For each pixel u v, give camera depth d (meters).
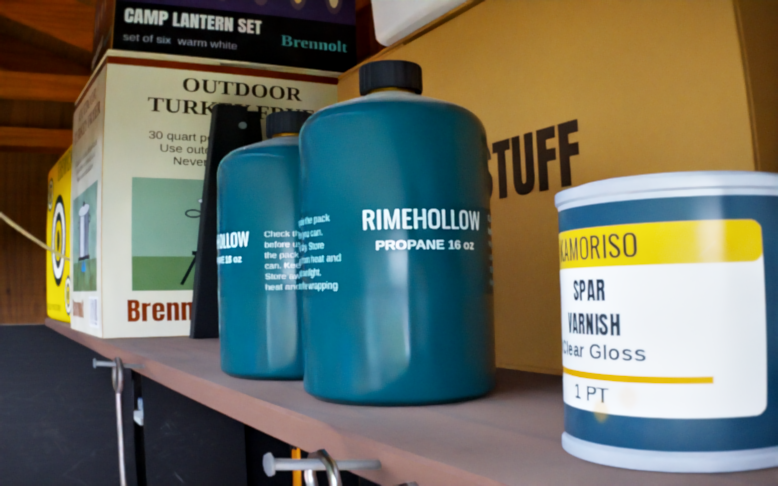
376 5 0.651
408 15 0.603
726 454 0.208
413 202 0.363
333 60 1.087
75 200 1.134
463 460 0.244
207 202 0.920
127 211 0.934
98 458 1.728
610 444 0.226
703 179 0.214
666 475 0.211
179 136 0.972
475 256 0.377
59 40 2.562
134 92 0.948
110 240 0.921
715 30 0.358
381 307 0.359
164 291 0.948
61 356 1.713
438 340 0.361
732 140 0.352
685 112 0.378
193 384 0.500
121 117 0.938
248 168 0.483
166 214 0.957
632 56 0.411
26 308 2.644
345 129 0.371
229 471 1.865
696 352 0.212
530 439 0.274
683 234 0.216
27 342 1.680
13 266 2.635
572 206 0.246
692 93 0.374
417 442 0.275
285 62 1.056
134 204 0.939
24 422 1.659
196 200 0.976
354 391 0.361
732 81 0.351
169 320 0.948
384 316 0.359
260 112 1.026
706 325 0.212
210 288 0.914
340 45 1.094
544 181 0.480
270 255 0.474
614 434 0.225
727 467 0.207
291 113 0.513
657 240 0.219
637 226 0.223
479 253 0.380
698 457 0.210
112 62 0.937
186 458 1.820
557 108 0.468
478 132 0.389
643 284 0.221
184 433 1.824
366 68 0.407
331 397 0.369
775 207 0.215
